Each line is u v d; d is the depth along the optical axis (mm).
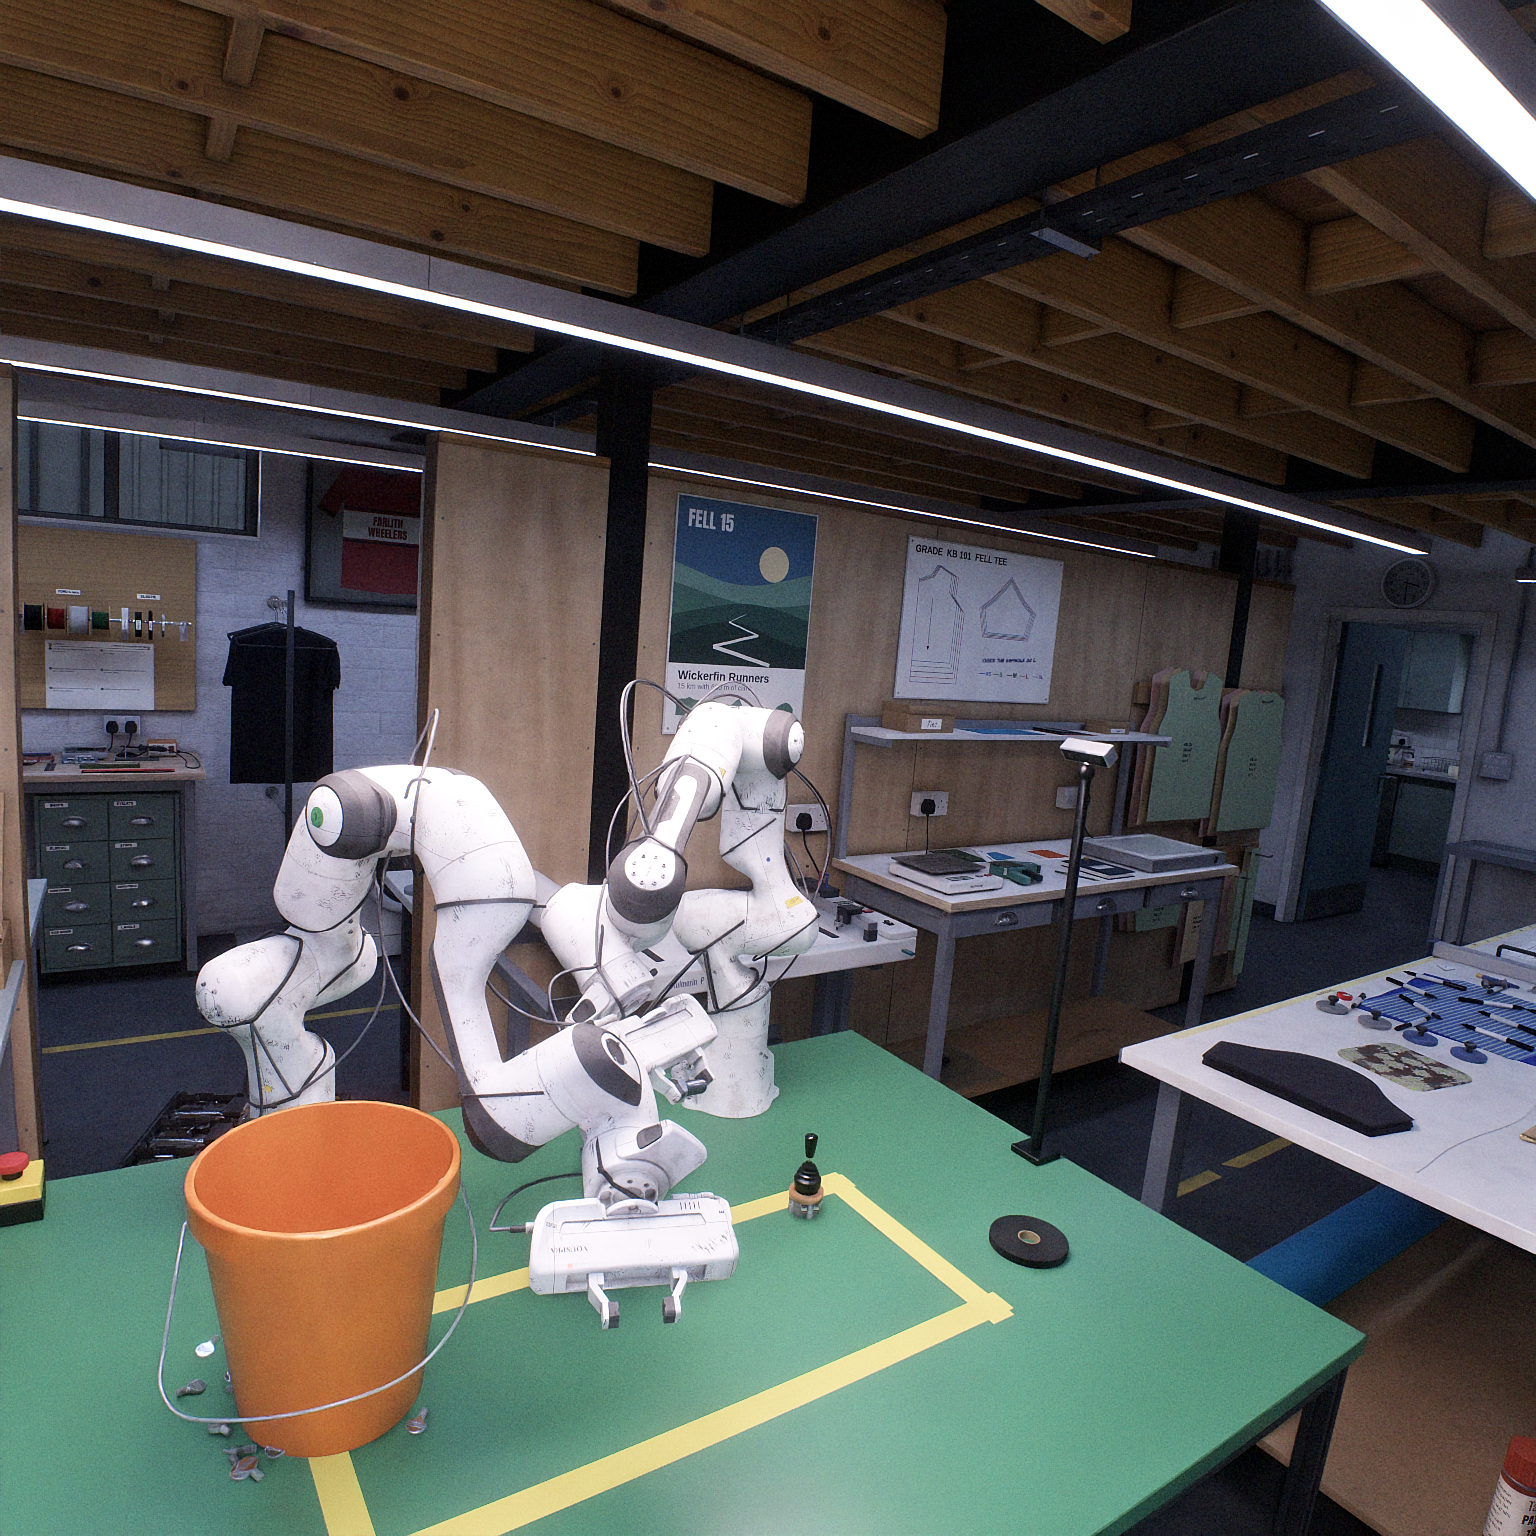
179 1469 891
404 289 1778
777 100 1793
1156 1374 1132
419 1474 919
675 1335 1146
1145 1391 1103
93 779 3775
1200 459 3885
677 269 2493
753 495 2980
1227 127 1797
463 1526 867
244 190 1968
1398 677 6753
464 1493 903
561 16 1555
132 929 4013
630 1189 1000
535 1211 1370
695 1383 1072
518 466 2572
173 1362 1024
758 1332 1163
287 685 4110
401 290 1785
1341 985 2442
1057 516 6148
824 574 3173
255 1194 1028
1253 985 5135
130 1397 969
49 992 3818
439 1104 2740
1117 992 4462
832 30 1419
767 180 1810
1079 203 1614
